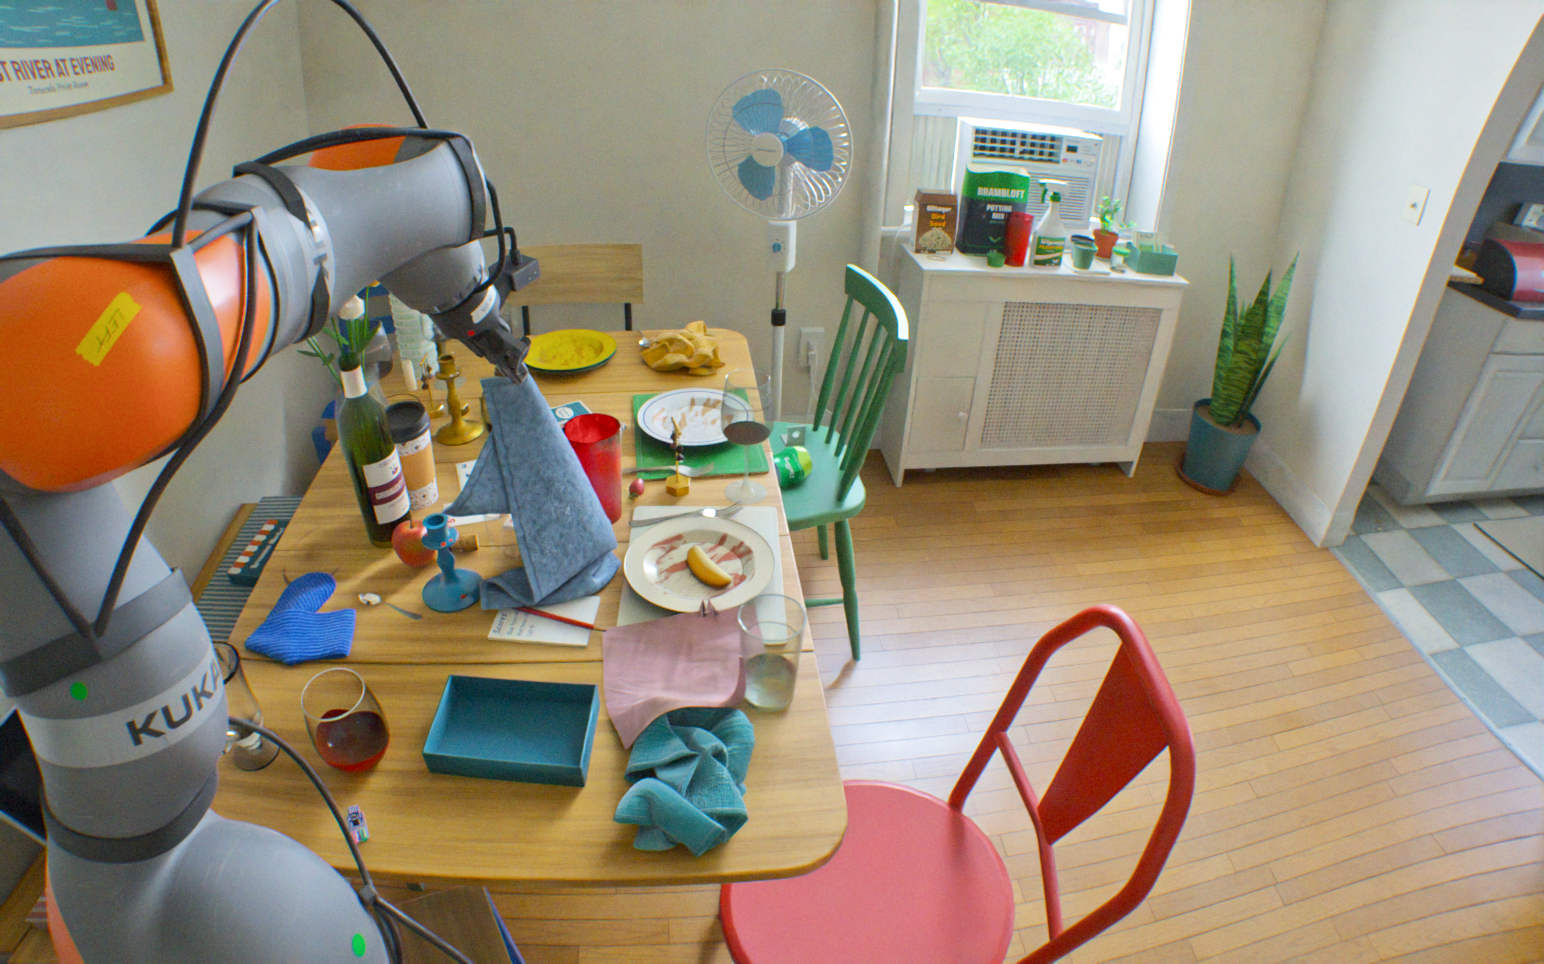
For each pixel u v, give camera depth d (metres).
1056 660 1.972
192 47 1.345
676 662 0.962
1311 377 2.369
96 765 0.341
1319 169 2.180
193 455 1.506
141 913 0.388
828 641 2.036
